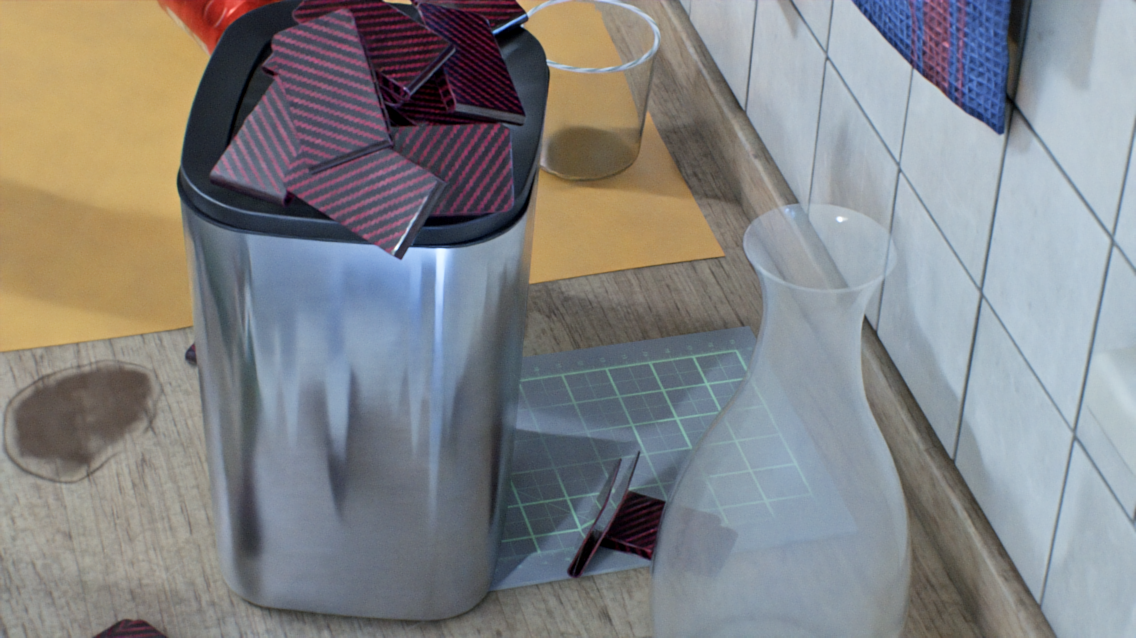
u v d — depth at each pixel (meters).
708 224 1.708
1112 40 1.217
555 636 1.419
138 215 1.690
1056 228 1.299
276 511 1.375
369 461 1.347
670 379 1.582
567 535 1.475
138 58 1.828
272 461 1.353
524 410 1.555
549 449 1.530
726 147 1.735
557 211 1.711
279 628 1.416
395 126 1.289
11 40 1.839
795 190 1.647
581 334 1.617
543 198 1.721
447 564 1.393
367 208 1.242
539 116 1.327
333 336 1.298
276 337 1.302
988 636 1.424
